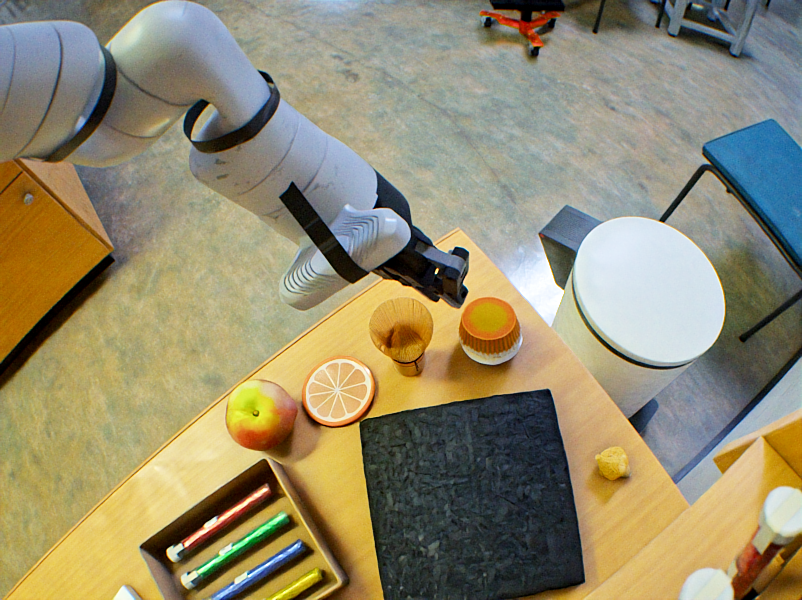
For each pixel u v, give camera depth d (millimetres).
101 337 1672
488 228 1585
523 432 555
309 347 620
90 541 615
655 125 1598
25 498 1621
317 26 1832
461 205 1606
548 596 556
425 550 547
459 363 600
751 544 184
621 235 916
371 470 564
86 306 1702
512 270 1557
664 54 1658
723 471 329
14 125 129
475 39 1734
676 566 252
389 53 1755
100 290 1705
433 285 437
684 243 905
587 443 574
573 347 1066
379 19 1804
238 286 1639
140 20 165
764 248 1491
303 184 292
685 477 1301
